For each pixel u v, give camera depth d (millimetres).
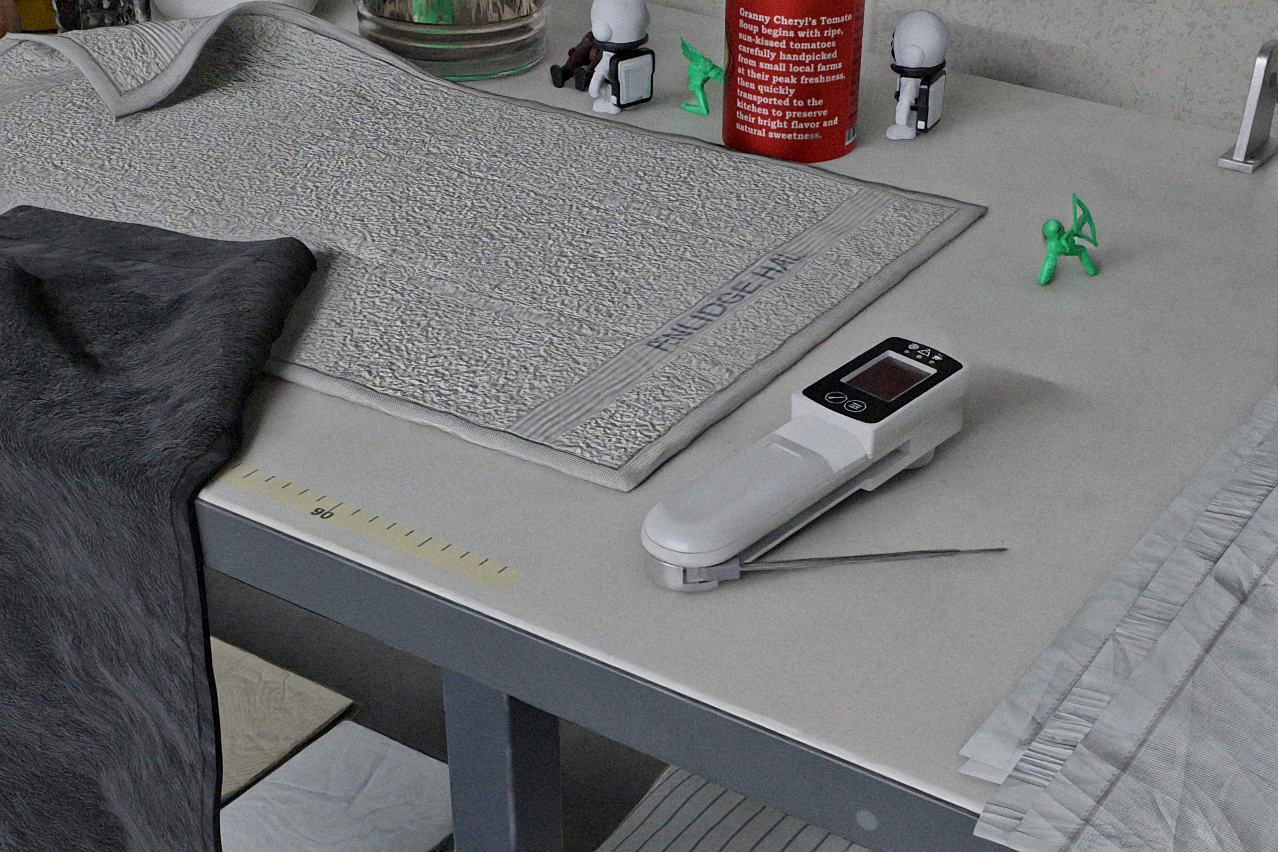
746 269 1009
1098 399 905
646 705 702
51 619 897
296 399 870
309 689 1746
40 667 915
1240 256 1065
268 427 846
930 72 1174
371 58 1242
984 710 688
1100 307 997
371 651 1836
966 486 828
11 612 902
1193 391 917
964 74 1325
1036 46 1325
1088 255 1024
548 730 870
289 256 952
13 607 901
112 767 951
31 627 904
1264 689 696
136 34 1187
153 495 800
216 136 1143
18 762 963
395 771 1526
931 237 1056
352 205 1061
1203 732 673
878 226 1069
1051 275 1030
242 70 1233
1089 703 687
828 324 954
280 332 899
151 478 800
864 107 1256
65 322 889
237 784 1620
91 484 820
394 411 856
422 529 778
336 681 1792
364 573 755
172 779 902
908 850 664
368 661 1822
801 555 774
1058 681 699
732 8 1128
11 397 844
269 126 1163
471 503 797
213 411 821
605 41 1188
